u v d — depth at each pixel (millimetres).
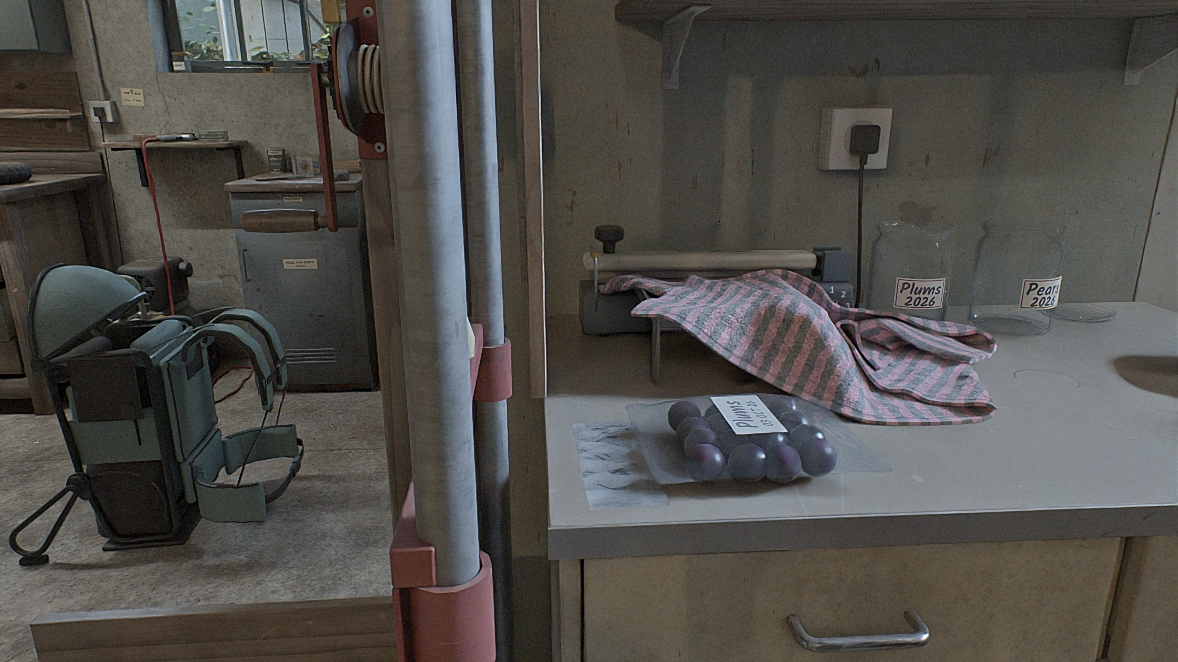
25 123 3259
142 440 2035
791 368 815
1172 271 1217
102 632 780
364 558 2040
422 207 285
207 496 2060
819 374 801
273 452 2434
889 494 627
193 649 794
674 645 629
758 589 620
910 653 648
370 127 1025
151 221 3430
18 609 1851
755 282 1019
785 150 1120
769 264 1054
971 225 1172
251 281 3041
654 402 821
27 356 2926
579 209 1123
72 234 3265
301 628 796
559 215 1123
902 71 1100
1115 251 1201
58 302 1931
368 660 813
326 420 2930
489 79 600
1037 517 608
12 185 2854
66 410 3045
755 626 630
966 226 1172
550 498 623
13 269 2832
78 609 1848
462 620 332
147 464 2067
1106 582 641
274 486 2428
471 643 337
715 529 591
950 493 629
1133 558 648
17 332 2898
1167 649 665
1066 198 1171
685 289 953
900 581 627
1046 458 690
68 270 2002
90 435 2013
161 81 3271
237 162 3369
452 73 283
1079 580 639
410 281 294
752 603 623
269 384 2107
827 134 1084
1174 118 1148
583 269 1149
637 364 941
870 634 640
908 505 610
